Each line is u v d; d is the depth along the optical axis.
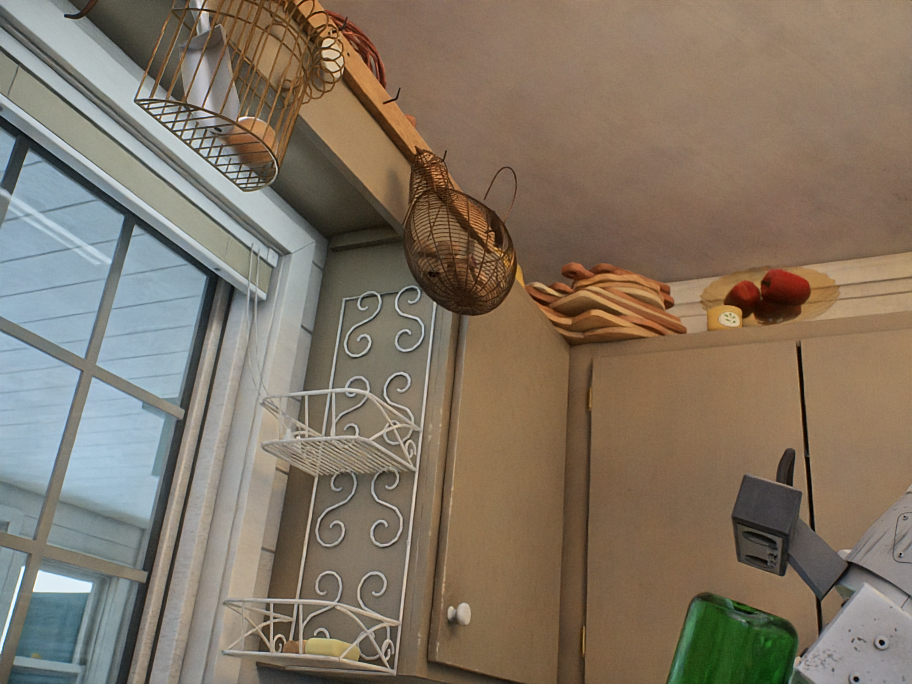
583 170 2.032
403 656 1.363
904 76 1.673
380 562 1.447
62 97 1.238
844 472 1.793
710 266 2.373
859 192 2.016
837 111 1.777
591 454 2.039
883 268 2.246
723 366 1.992
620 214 2.183
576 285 2.238
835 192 2.024
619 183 2.065
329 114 1.281
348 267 1.747
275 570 1.527
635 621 1.845
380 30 1.683
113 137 1.314
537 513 1.828
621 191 2.094
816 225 2.152
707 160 1.958
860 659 0.416
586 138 1.925
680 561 1.857
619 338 2.143
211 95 1.008
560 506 1.962
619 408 2.057
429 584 1.411
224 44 0.981
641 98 1.793
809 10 1.548
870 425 1.809
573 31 1.642
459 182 2.119
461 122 1.912
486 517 1.592
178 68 0.960
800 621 1.715
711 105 1.794
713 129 1.861
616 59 1.699
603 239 2.296
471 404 1.583
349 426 1.586
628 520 1.939
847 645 0.420
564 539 2.002
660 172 2.013
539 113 1.863
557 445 1.986
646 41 1.649
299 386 1.661
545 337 1.986
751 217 2.145
